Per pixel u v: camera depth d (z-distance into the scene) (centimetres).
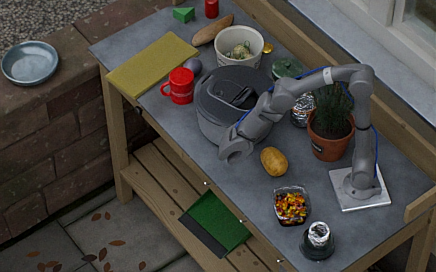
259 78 317.7
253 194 305.4
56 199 400.8
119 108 369.1
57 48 366.5
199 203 382.7
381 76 321.6
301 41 334.9
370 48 329.8
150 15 356.8
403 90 317.6
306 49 334.7
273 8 342.5
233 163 299.0
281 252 291.8
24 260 393.0
